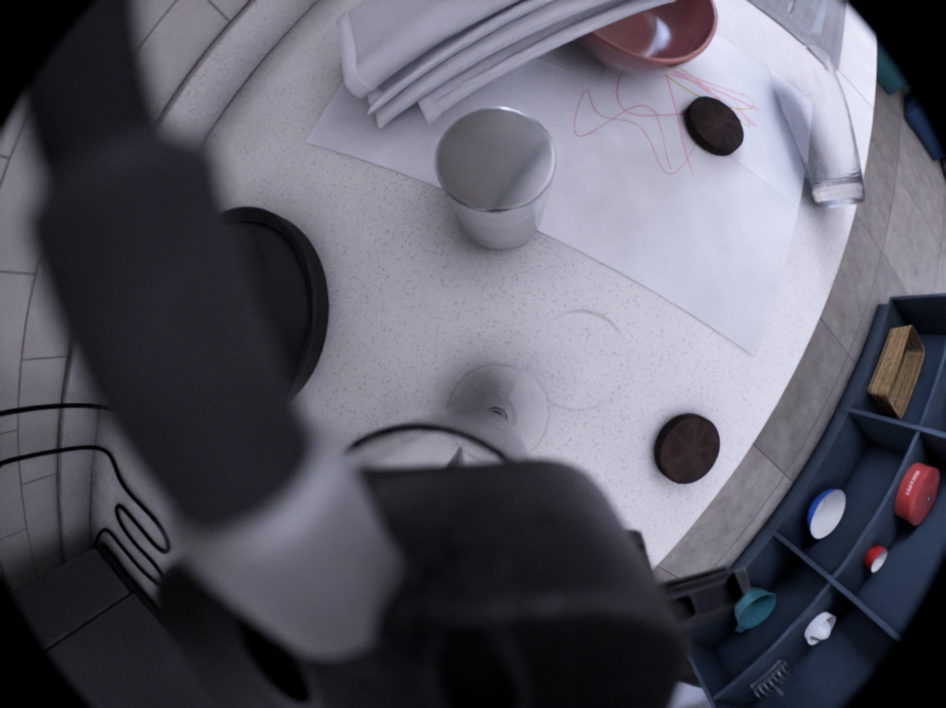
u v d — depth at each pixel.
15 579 0.187
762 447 1.075
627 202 0.240
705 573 0.093
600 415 0.253
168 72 0.193
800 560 0.931
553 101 0.240
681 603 0.089
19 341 0.178
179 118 0.232
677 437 0.235
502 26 0.172
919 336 0.775
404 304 0.264
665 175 0.235
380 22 0.190
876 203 0.913
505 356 0.258
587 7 0.141
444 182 0.161
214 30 0.199
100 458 0.327
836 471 0.924
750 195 0.226
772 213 0.224
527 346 0.256
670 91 0.227
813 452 1.037
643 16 0.212
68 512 0.296
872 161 0.891
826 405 1.026
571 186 0.244
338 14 0.254
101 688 0.162
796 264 0.225
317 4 0.256
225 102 0.267
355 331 0.270
